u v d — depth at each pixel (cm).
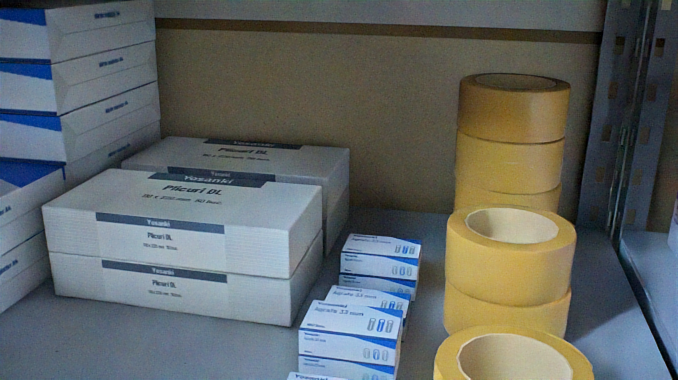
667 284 62.8
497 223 56.0
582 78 73.8
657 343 57.1
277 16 78.9
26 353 50.5
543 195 59.5
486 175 59.2
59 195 63.1
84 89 65.7
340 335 45.9
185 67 83.7
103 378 47.7
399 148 81.2
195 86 84.2
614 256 68.9
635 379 48.2
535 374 45.2
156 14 82.1
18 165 63.6
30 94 61.6
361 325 47.1
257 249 53.1
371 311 49.0
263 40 80.3
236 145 75.7
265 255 53.1
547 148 57.9
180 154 72.0
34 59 60.3
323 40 78.7
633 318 56.7
